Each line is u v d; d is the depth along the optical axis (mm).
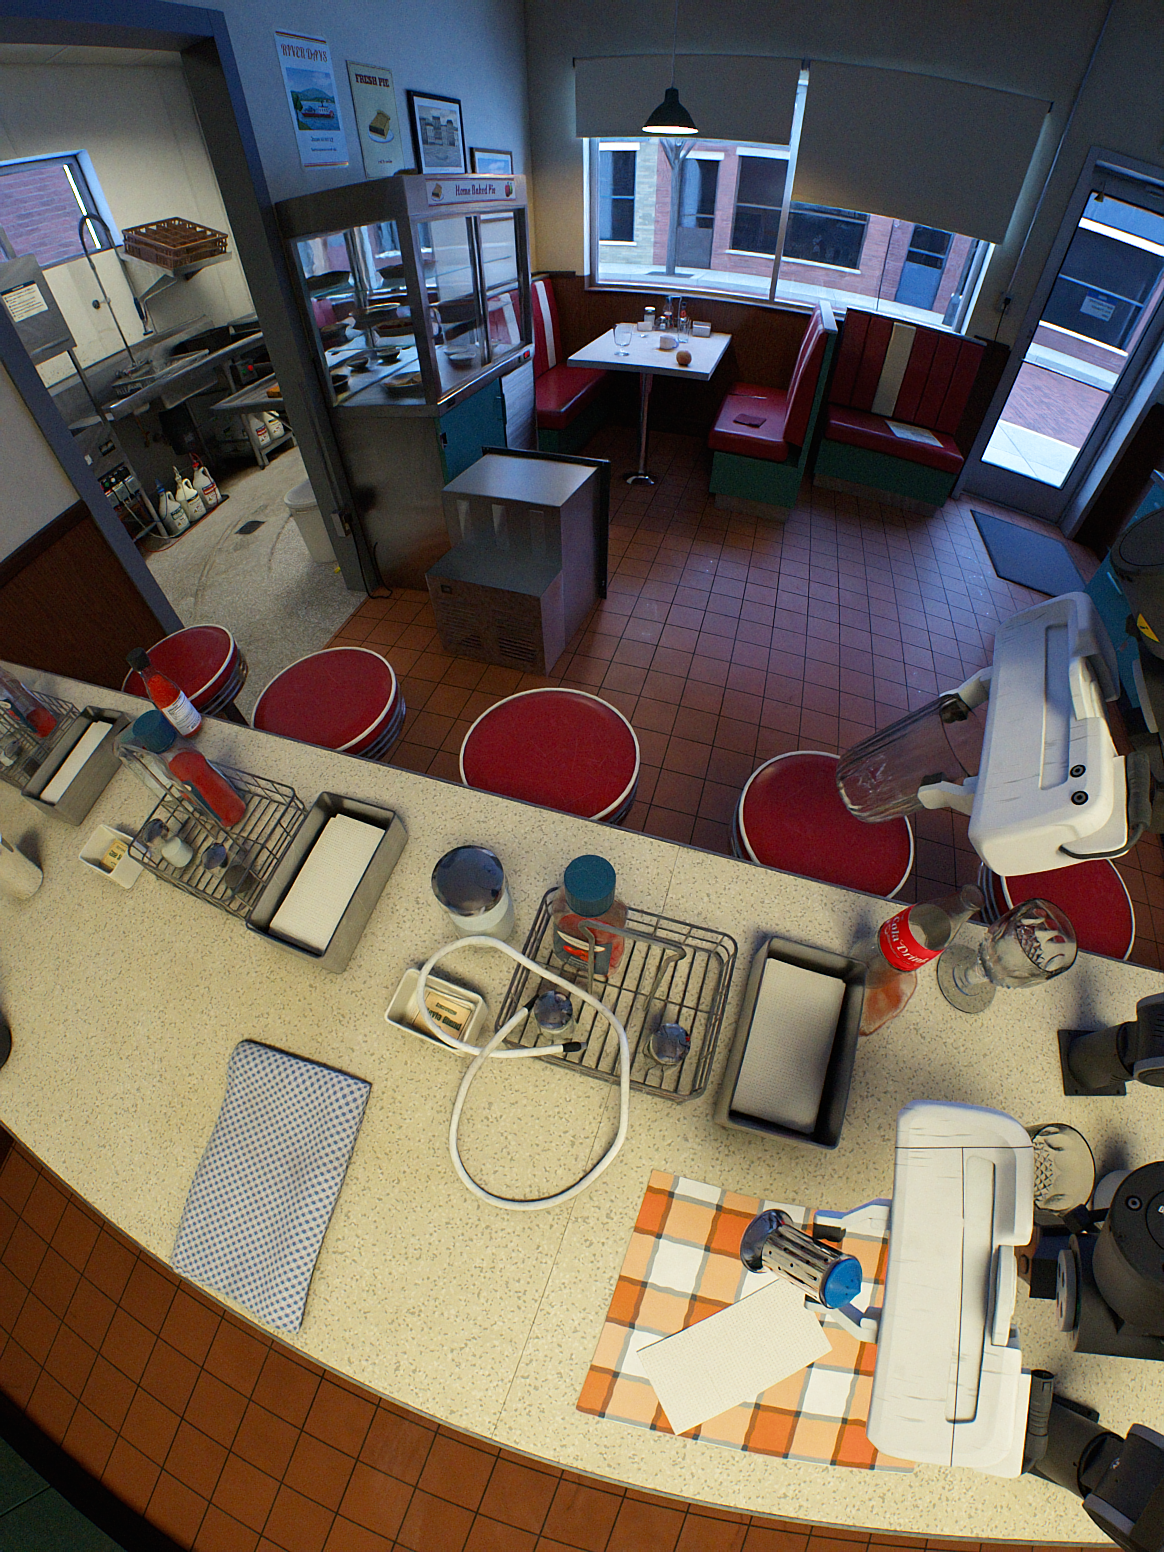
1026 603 2463
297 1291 393
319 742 1091
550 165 2201
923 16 1170
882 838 946
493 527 1829
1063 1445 250
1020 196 1616
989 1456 147
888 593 2436
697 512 2817
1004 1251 191
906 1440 171
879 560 2602
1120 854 193
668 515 2793
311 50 922
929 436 2638
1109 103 1143
